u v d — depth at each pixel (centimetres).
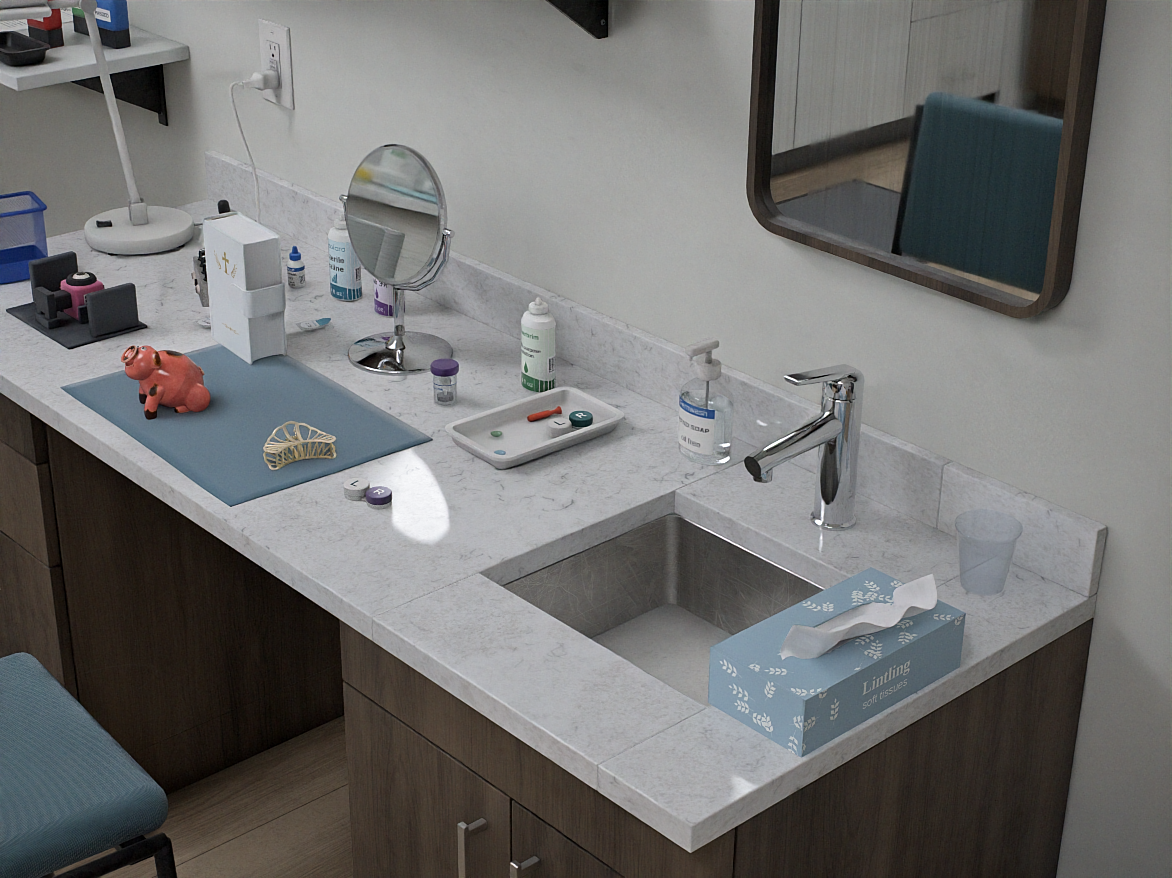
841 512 211.7
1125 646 200.2
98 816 214.3
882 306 212.1
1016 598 199.4
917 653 181.0
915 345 210.1
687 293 235.3
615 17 230.8
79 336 258.6
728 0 216.2
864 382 217.4
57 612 268.5
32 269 266.6
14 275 277.1
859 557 207.0
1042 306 191.7
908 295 208.8
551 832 188.5
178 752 291.9
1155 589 195.3
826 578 206.0
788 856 176.5
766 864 174.4
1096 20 179.7
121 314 259.6
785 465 226.9
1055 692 201.7
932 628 181.9
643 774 170.8
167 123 318.8
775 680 173.5
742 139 220.8
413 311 269.4
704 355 236.3
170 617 282.3
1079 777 210.2
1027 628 194.0
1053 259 189.1
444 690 195.9
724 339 232.7
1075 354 194.3
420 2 258.6
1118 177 184.6
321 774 298.6
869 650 178.3
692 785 169.4
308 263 286.2
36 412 243.1
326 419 236.6
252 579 290.5
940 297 205.5
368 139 277.0
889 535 211.5
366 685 207.8
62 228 360.5
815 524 213.2
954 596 199.7
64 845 211.6
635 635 219.0
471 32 252.3
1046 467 201.3
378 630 194.4
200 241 294.3
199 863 278.5
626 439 232.8
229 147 306.6
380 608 196.2
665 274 237.4
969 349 204.5
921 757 187.1
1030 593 200.4
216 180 308.7
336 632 306.0
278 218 297.8
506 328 261.8
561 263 252.0
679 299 236.8
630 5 228.3
